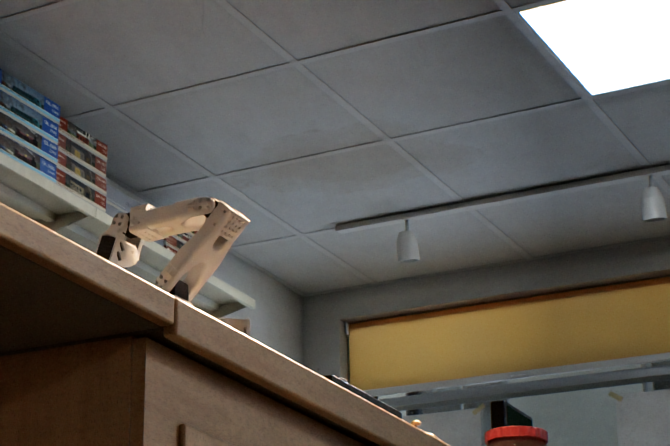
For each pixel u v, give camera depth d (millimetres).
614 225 5642
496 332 6021
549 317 5925
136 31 4467
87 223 4865
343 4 4283
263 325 6162
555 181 5310
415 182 5364
